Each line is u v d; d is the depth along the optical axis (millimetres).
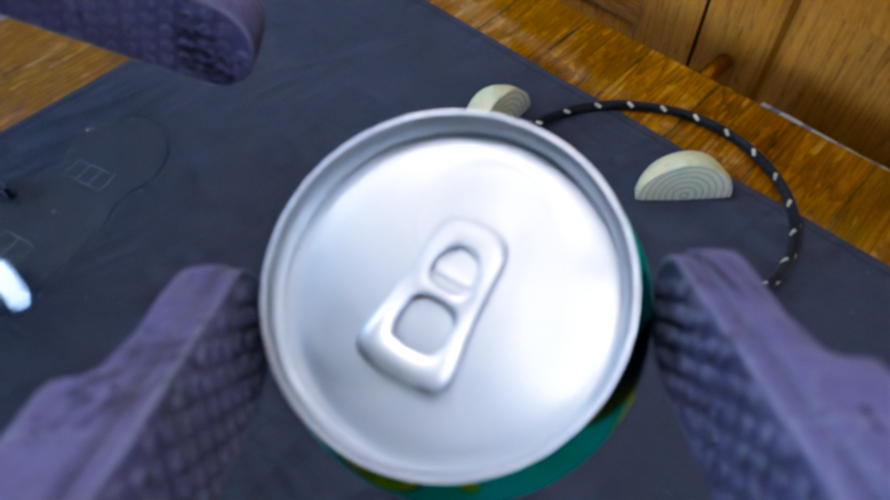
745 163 529
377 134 113
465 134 115
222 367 96
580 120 560
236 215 512
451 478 94
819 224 493
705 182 494
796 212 489
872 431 66
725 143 542
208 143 557
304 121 569
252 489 393
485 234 107
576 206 108
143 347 86
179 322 92
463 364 103
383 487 108
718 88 579
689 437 99
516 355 102
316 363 107
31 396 431
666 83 584
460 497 104
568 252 106
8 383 437
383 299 108
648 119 560
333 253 112
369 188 115
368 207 113
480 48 618
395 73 601
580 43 619
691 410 98
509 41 623
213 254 492
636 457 398
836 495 60
